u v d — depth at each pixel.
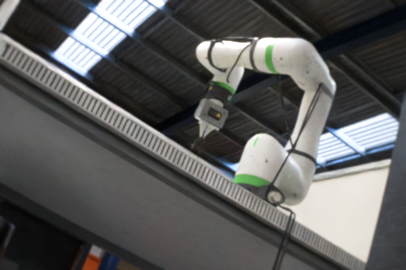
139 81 10.977
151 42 9.940
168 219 1.890
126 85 11.595
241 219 1.497
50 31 10.748
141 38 9.844
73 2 9.683
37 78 1.233
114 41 10.353
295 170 1.772
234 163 13.089
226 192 1.440
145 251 2.490
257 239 1.734
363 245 2.175
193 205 1.660
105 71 11.440
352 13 7.602
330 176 2.581
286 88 9.858
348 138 10.448
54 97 1.288
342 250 1.620
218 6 8.597
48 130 1.547
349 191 2.424
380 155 10.681
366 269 0.325
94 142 1.495
